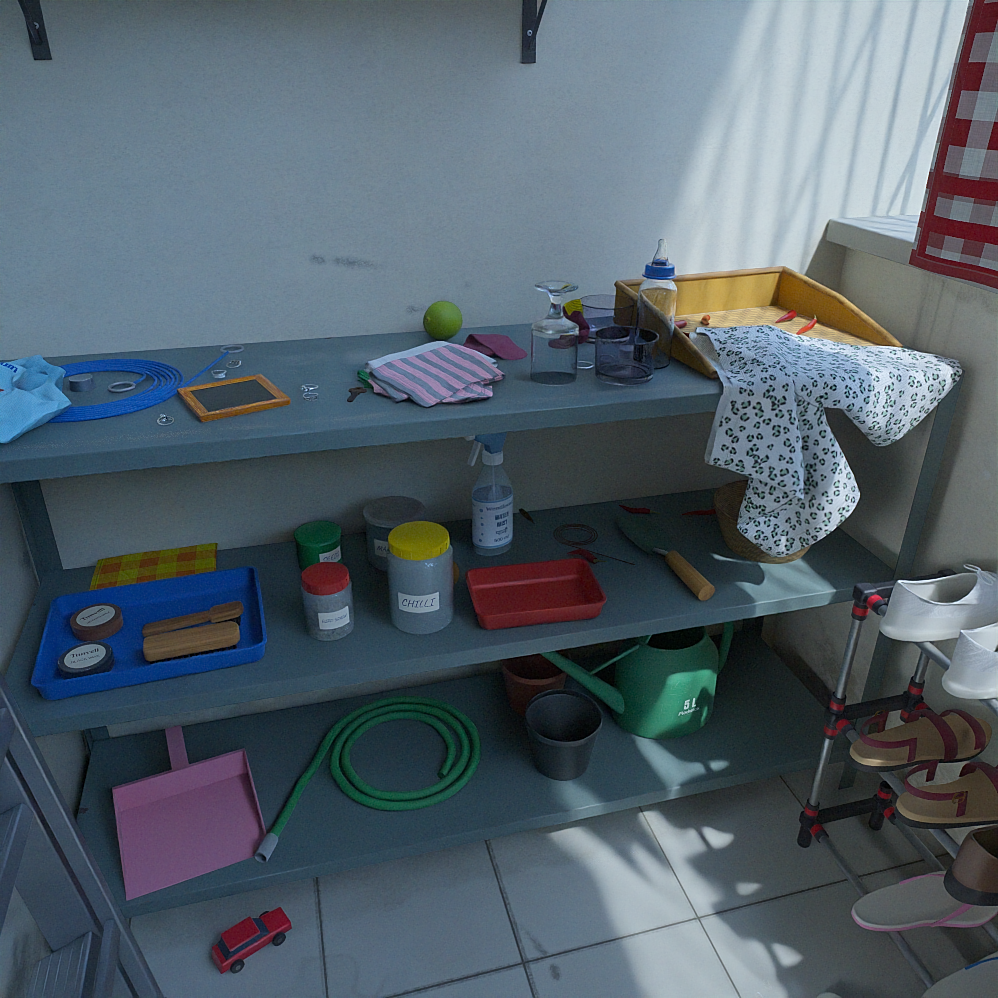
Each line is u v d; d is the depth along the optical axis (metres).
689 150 1.421
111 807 1.461
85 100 1.165
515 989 1.280
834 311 1.427
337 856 1.374
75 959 1.047
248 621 1.302
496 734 1.625
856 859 1.492
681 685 1.559
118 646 1.244
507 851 1.503
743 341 1.332
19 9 1.102
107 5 1.125
